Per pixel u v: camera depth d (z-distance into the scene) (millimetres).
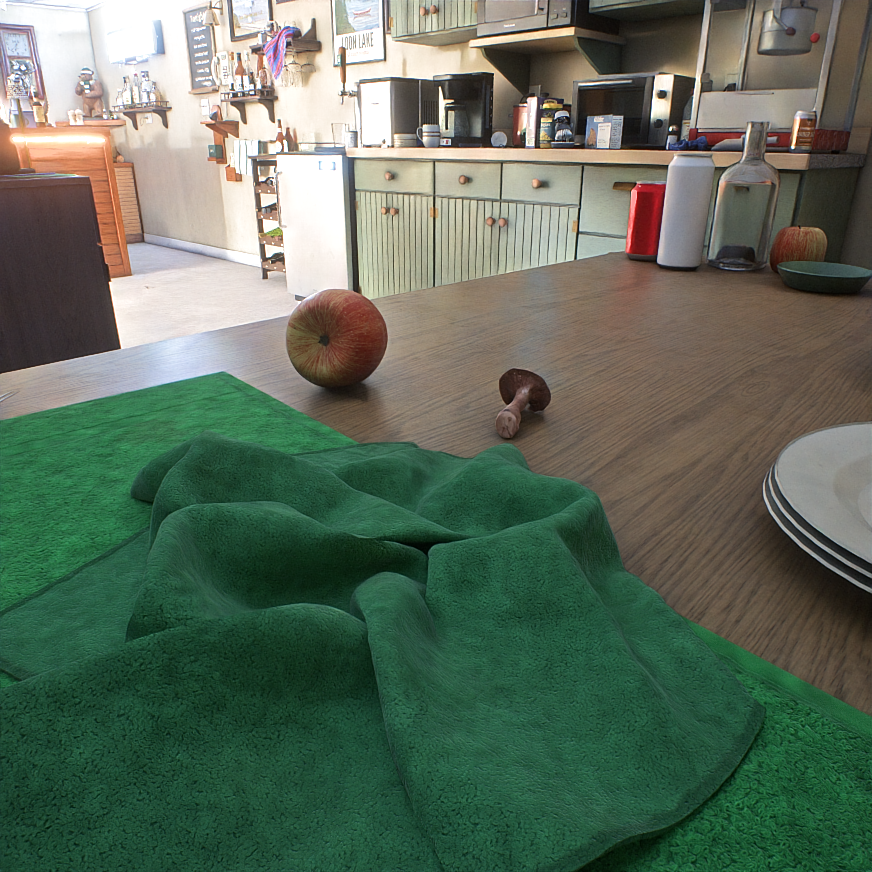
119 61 6054
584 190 2558
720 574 299
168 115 5875
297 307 500
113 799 176
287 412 469
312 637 213
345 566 275
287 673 207
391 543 276
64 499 354
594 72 3009
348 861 172
